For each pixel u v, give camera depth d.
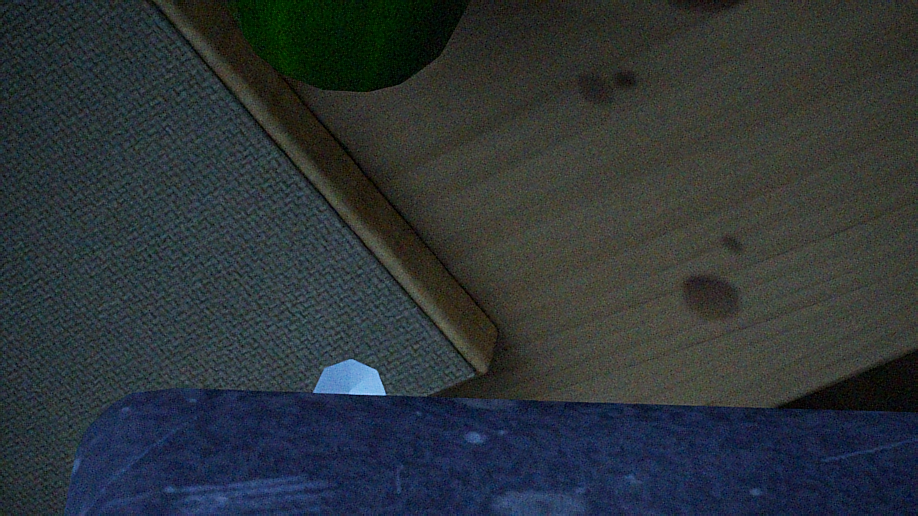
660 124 0.399
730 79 0.391
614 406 0.077
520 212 0.415
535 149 0.406
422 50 0.351
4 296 0.428
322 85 0.356
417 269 0.416
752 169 0.402
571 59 0.394
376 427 0.075
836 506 0.073
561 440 0.075
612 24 0.388
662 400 0.438
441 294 0.419
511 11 0.389
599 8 0.386
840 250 0.410
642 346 0.430
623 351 0.432
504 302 0.429
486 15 0.391
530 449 0.075
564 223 0.415
